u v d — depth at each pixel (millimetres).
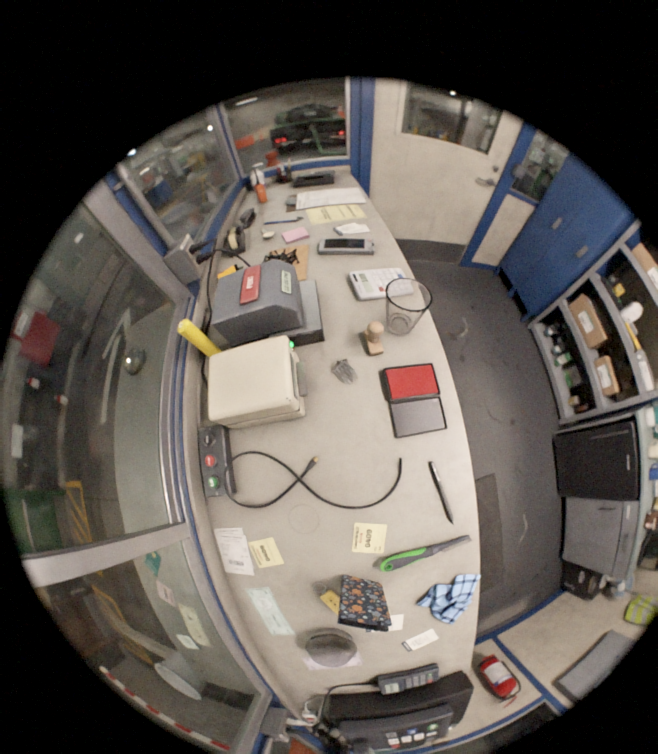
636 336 509
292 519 430
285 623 388
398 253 531
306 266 517
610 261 404
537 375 1429
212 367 356
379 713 236
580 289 850
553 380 1349
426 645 374
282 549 420
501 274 1593
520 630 947
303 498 436
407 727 169
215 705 735
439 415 457
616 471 672
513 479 1314
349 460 447
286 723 173
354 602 309
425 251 1442
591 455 910
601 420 857
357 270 517
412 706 242
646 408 494
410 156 538
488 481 1305
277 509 432
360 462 446
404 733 158
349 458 447
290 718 203
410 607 397
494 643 954
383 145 467
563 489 1197
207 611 310
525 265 1141
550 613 921
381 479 442
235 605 387
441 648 370
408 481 441
